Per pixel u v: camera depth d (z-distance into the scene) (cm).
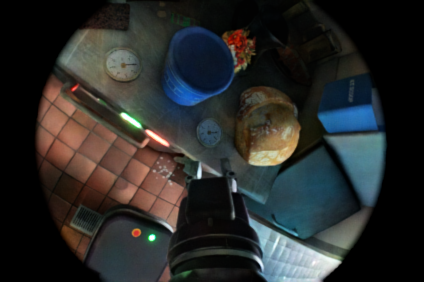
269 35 22.8
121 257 76.8
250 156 33.0
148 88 28.0
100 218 94.8
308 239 84.8
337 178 48.9
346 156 42.6
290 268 194.5
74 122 89.1
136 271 80.0
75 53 21.9
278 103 32.0
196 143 32.4
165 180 116.9
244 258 9.0
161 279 112.1
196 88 22.0
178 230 10.0
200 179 12.3
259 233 163.3
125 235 78.7
